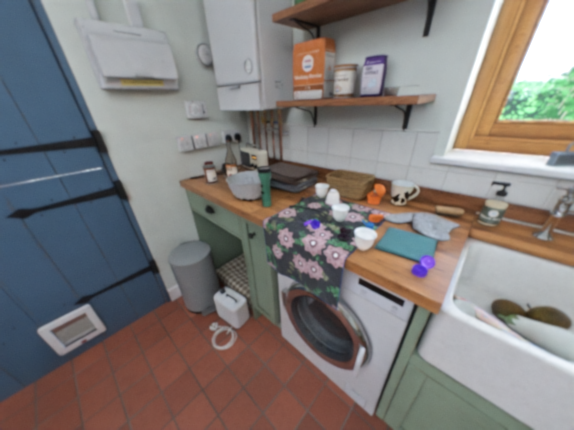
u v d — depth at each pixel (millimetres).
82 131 1056
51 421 1087
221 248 1893
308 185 1251
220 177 1491
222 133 1562
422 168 993
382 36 917
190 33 1251
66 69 961
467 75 791
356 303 815
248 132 1731
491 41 832
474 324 525
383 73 890
